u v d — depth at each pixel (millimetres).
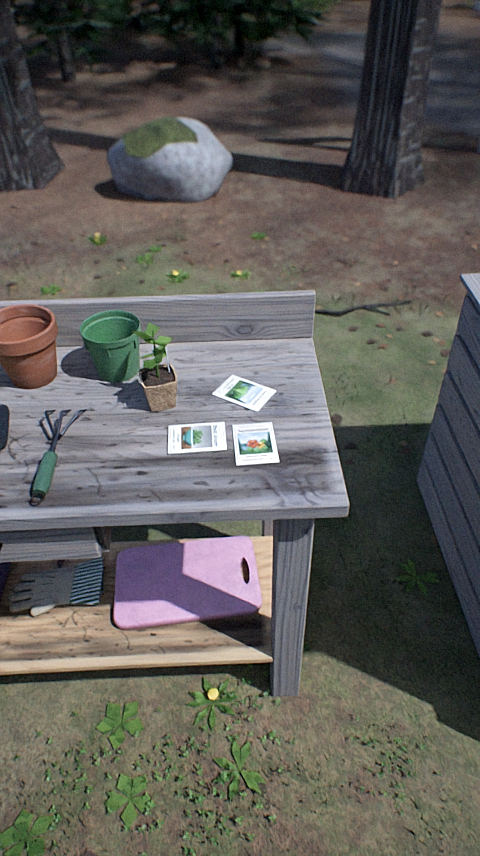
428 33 3795
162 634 1558
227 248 3748
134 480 1099
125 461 1136
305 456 1133
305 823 1428
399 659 1717
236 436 1178
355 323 3058
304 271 3494
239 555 1702
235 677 1689
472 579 1709
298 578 1269
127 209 4252
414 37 3709
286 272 3491
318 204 4232
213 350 1409
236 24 7727
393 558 1974
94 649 1532
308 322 1408
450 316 3081
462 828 1417
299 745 1554
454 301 3191
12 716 1630
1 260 3691
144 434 1193
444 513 1936
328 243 3762
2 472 1123
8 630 1580
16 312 1313
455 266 3483
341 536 2046
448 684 1662
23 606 1604
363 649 1742
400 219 3999
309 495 1060
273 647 1469
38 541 1126
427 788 1477
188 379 1325
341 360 2819
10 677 1710
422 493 2130
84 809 1449
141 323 1397
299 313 1391
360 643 1756
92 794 1485
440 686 1659
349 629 1789
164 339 1174
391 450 2355
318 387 1292
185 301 1361
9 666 1507
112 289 3390
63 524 1056
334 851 1388
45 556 1158
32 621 1597
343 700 1635
